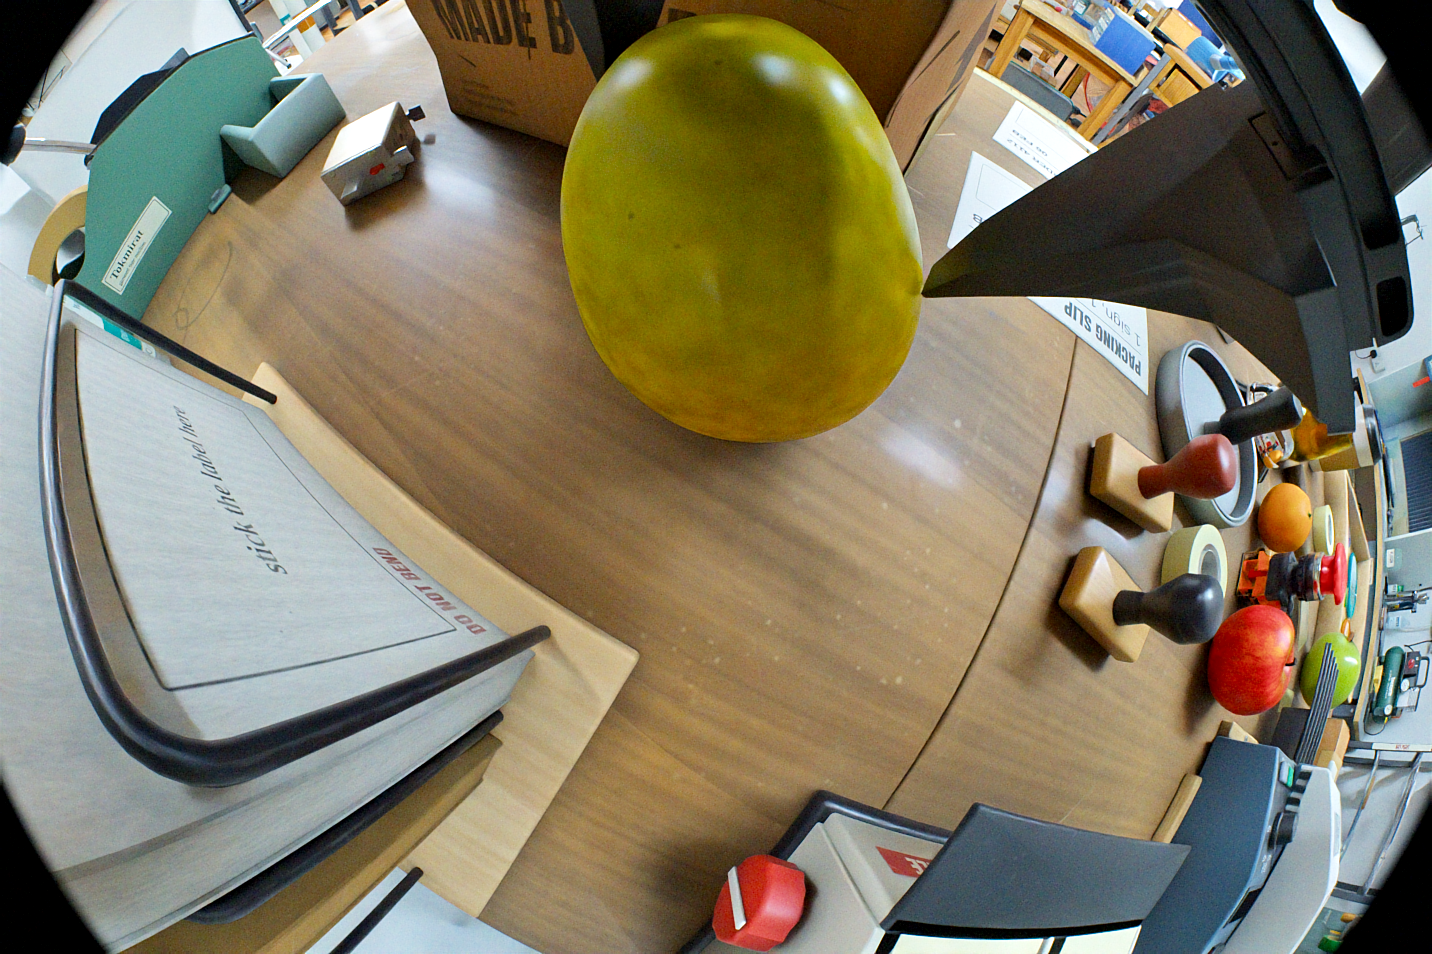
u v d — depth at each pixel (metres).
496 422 0.154
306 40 0.308
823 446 0.159
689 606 0.145
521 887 0.116
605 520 0.149
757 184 0.054
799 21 0.080
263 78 0.138
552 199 0.176
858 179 0.058
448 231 0.170
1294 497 0.135
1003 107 0.227
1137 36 0.444
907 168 0.188
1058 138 0.225
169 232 0.142
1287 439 0.142
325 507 0.113
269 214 0.172
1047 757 0.138
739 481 0.155
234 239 0.167
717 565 0.149
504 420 0.154
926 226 0.186
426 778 0.074
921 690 0.143
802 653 0.144
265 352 0.153
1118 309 0.189
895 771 0.136
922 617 0.149
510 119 0.177
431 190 0.176
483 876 0.107
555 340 0.161
